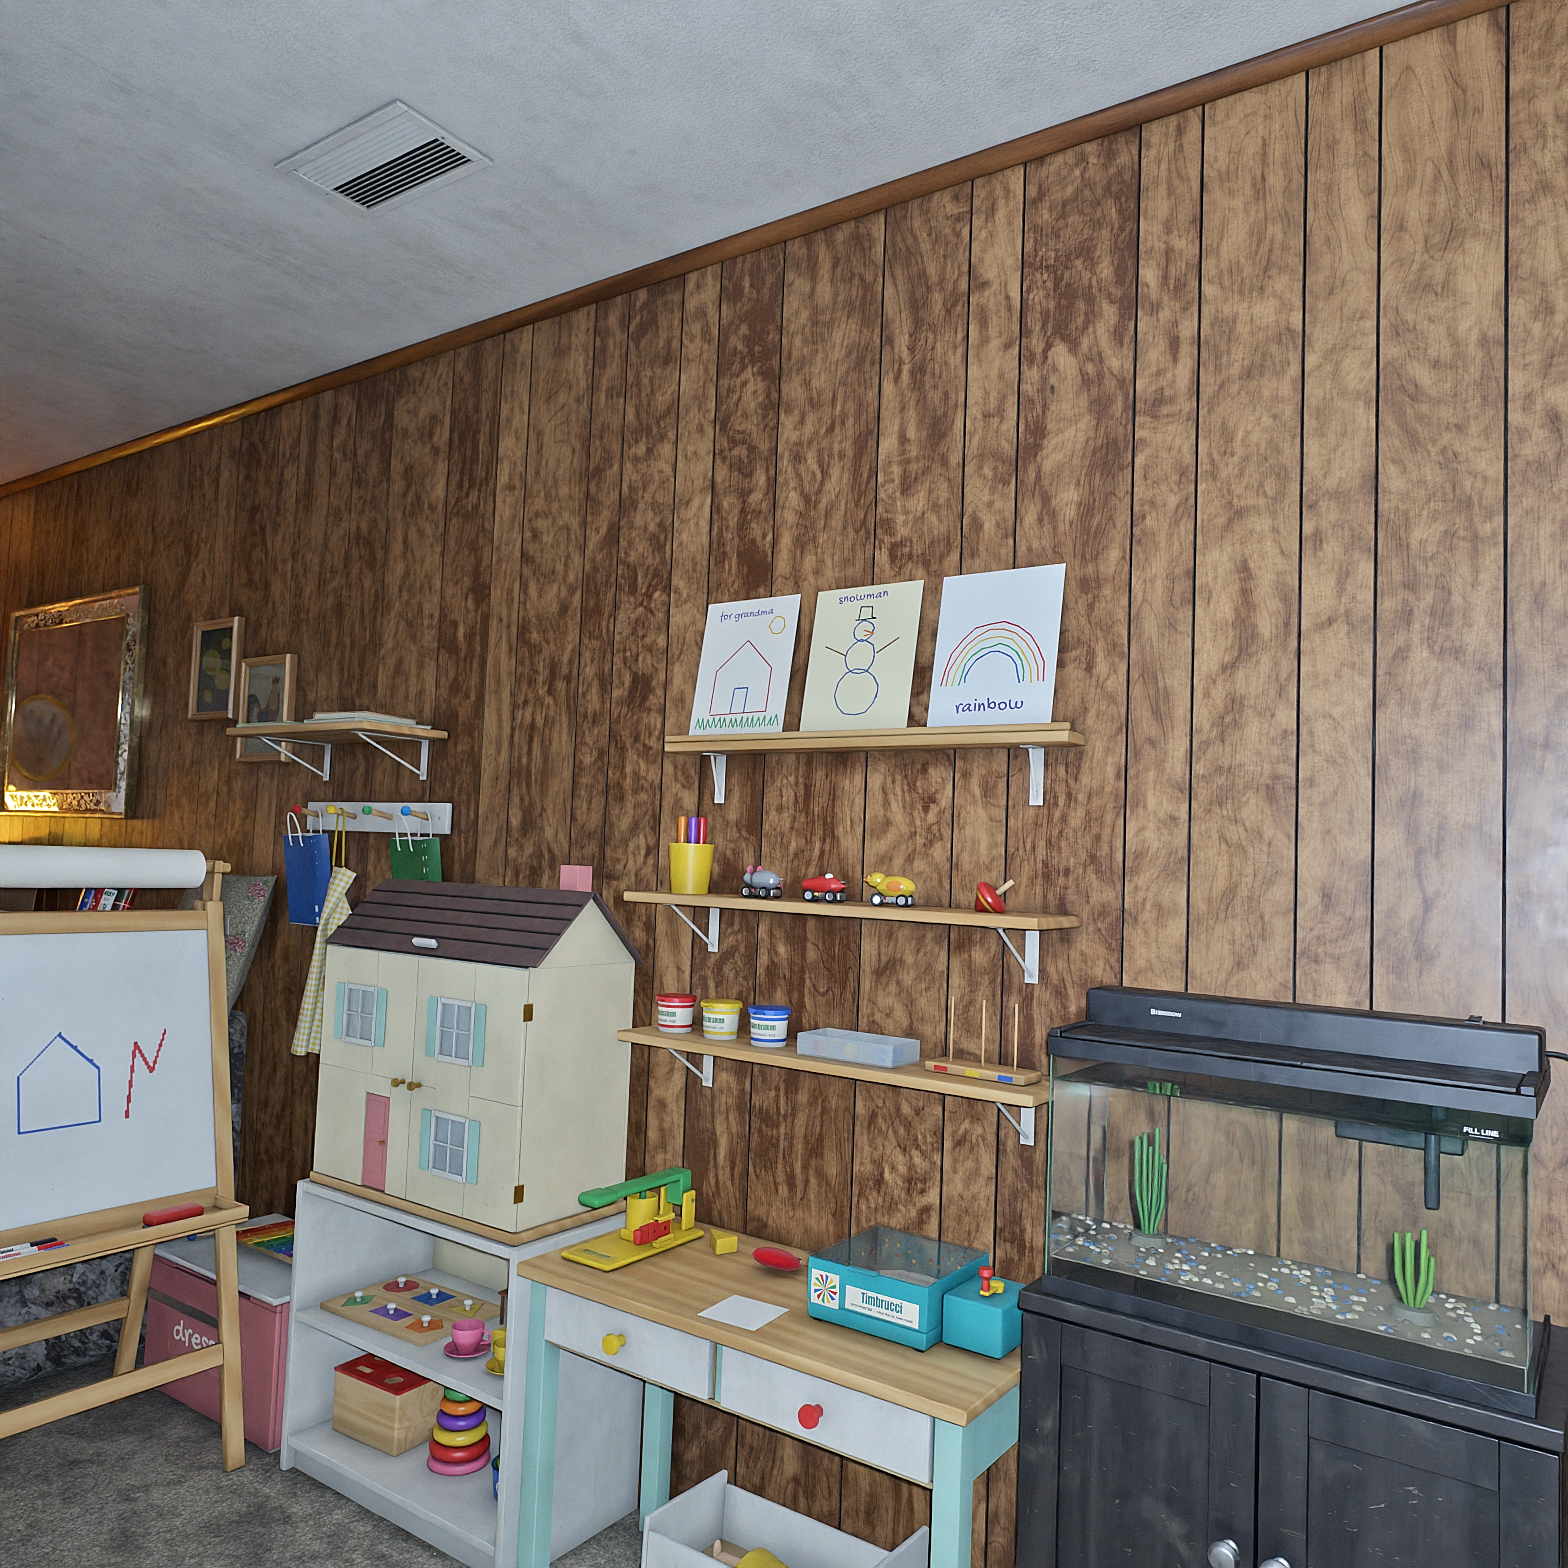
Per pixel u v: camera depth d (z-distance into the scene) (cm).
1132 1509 138.4
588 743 247.2
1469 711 155.3
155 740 349.3
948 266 205.3
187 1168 237.2
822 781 212.9
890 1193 199.3
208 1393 252.1
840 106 189.8
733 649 224.6
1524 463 153.7
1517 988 150.1
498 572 267.1
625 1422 222.5
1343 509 165.9
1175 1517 135.6
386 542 291.7
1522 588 152.8
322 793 299.7
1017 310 197.1
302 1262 236.7
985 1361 163.9
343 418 305.8
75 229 238.2
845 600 212.2
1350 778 163.0
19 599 408.9
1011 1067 181.4
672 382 240.6
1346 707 163.9
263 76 188.0
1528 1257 118.8
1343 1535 125.7
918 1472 153.3
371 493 296.7
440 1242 261.6
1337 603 165.5
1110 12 166.7
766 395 226.4
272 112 197.2
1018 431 195.7
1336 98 170.3
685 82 185.4
